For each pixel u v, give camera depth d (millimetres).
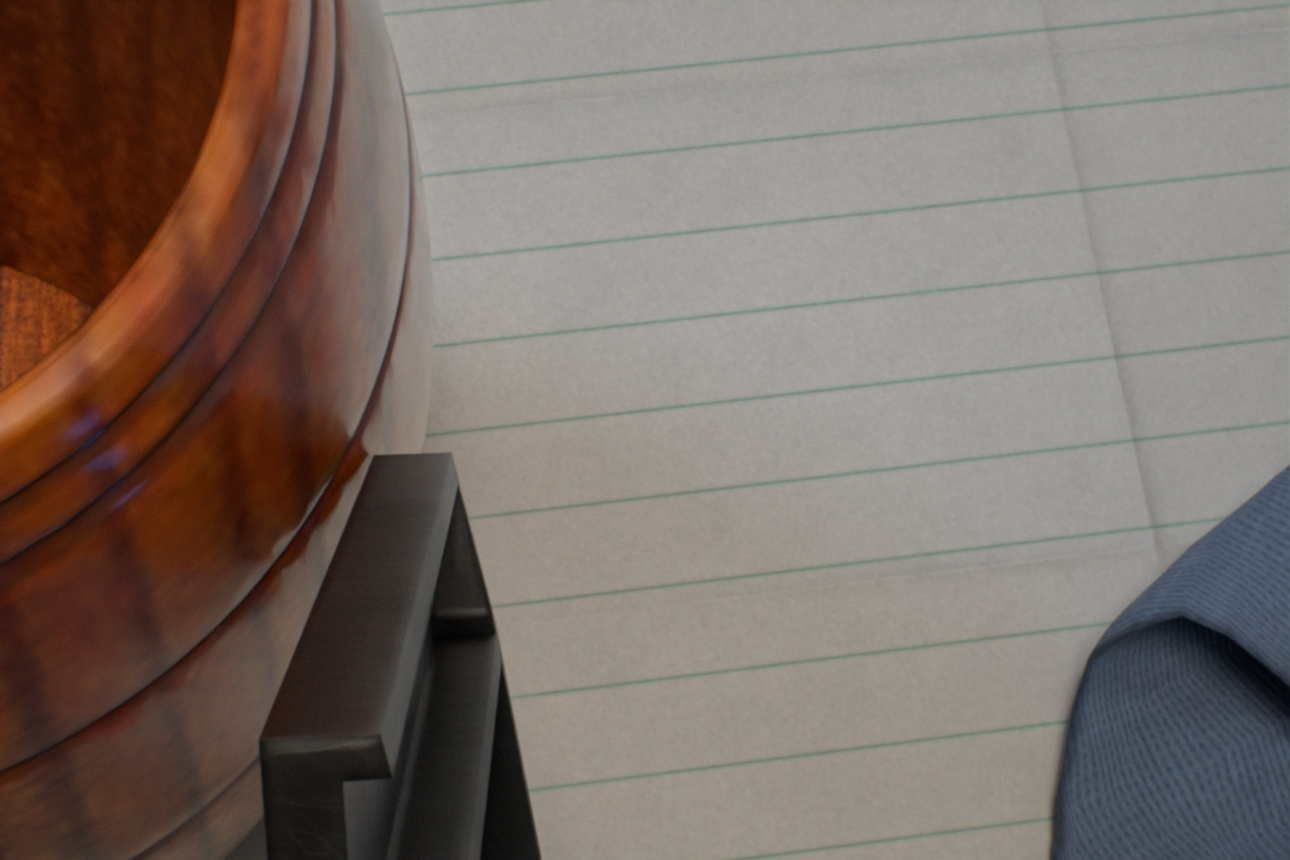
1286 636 263
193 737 199
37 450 168
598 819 269
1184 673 273
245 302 176
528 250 285
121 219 262
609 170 289
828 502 280
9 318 272
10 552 172
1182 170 293
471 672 189
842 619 277
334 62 183
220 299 174
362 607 154
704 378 283
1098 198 291
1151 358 287
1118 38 297
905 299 287
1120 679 270
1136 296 289
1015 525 281
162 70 243
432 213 286
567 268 285
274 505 188
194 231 170
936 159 291
